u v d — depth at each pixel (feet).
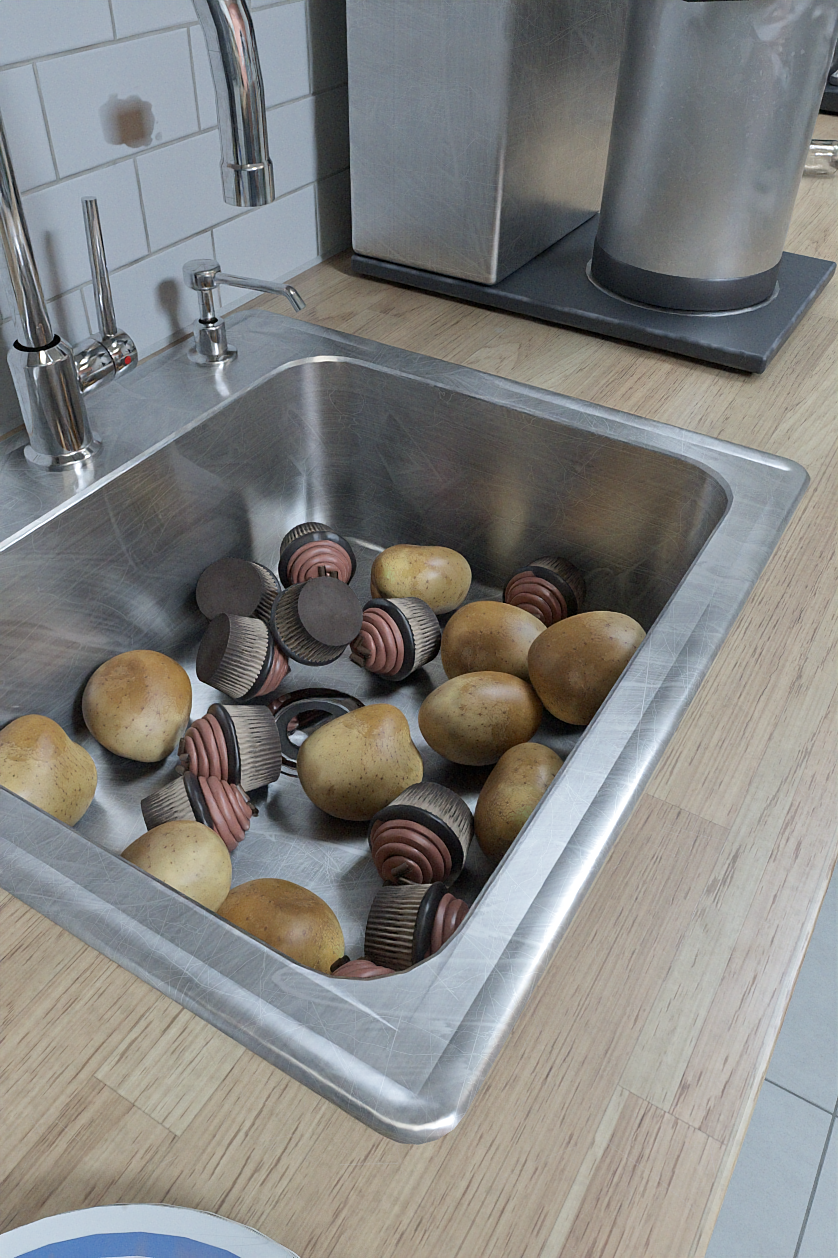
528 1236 1.051
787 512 2.090
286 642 2.336
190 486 2.408
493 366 2.612
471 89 2.519
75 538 2.133
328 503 2.884
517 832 1.924
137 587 2.353
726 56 2.306
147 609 2.408
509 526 2.631
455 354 2.663
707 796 1.515
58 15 2.053
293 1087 1.169
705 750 1.587
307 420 2.712
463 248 2.794
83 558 2.171
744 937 1.330
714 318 2.698
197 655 2.420
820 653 1.769
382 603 2.409
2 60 1.982
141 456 2.239
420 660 2.430
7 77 2.005
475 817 2.001
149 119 2.355
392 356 2.631
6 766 1.987
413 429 2.631
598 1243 1.047
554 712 2.155
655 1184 1.092
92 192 2.296
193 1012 1.237
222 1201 1.073
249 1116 1.142
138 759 2.207
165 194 2.496
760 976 1.286
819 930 4.703
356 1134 1.129
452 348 2.691
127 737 2.157
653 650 1.756
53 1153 1.107
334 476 2.836
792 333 2.803
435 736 2.132
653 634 1.790
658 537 2.408
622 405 2.460
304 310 2.869
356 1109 1.141
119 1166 1.098
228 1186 1.084
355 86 2.682
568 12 2.605
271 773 2.143
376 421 2.683
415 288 3.005
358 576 2.818
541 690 2.143
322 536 2.627
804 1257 3.644
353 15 2.569
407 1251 1.038
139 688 2.196
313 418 2.718
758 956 1.309
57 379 2.063
